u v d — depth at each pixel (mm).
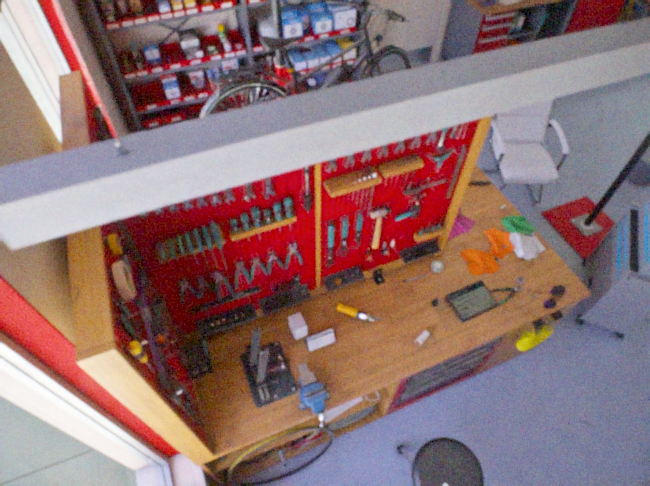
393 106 692
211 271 1937
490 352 2620
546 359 3177
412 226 2328
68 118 1549
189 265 1745
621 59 833
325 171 1743
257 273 2087
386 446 2807
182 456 2244
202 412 2071
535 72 764
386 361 2256
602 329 3327
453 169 2082
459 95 732
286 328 2365
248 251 1933
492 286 2540
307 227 1972
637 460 2753
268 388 2150
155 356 1350
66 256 1399
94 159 604
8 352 1072
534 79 777
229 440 2012
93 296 1103
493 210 2904
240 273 2033
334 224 2036
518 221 2812
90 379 1375
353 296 2491
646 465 2734
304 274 2261
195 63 4073
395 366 2240
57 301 1205
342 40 4691
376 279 2556
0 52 1363
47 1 2592
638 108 5098
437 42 5407
